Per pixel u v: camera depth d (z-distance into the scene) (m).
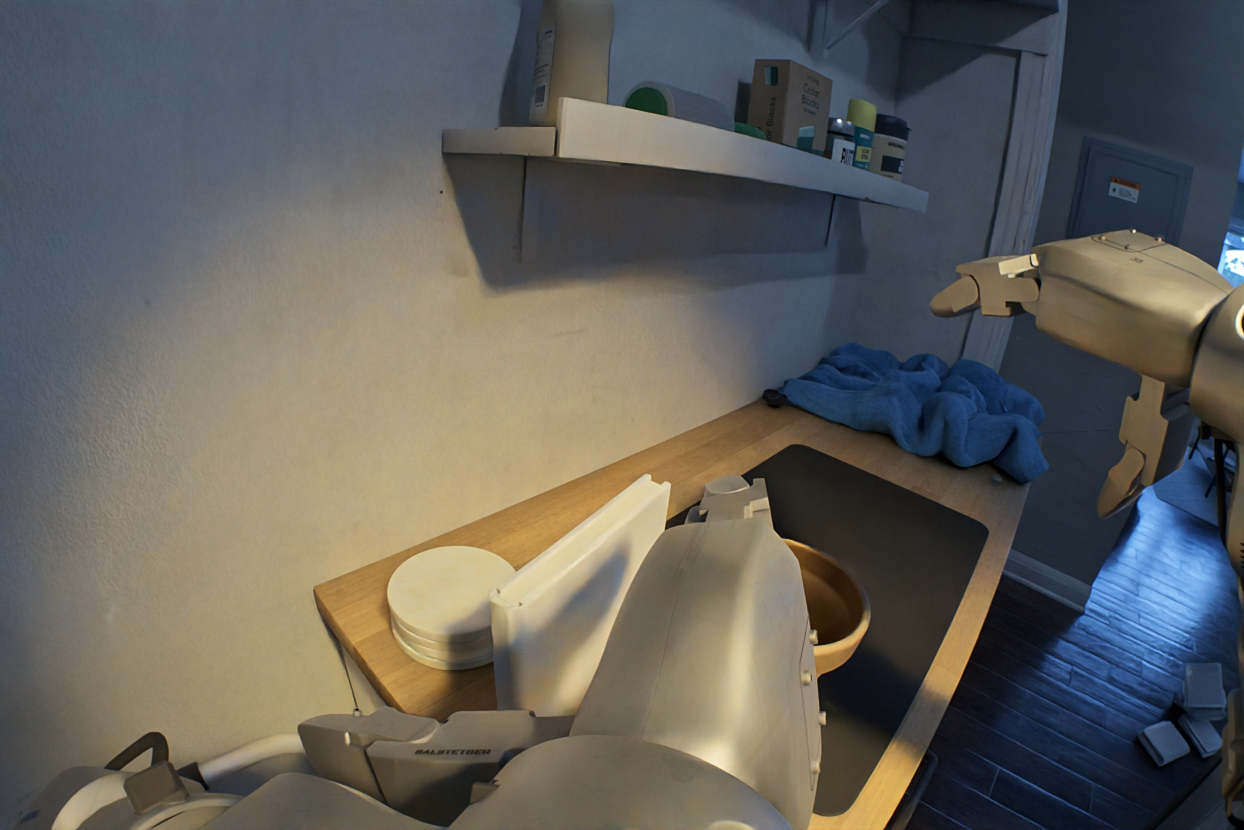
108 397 0.294
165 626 0.365
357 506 0.469
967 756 1.291
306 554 0.446
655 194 0.594
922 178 0.989
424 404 0.485
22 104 0.195
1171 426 0.177
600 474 0.678
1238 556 0.135
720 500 0.184
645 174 0.573
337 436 0.434
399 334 0.443
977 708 1.446
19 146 0.204
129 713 0.354
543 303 0.541
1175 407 0.181
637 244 0.603
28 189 0.217
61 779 0.098
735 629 0.103
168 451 0.336
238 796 0.096
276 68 0.298
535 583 0.280
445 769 0.111
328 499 0.446
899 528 0.612
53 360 0.260
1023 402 0.919
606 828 0.062
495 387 0.536
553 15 0.345
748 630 0.103
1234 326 0.127
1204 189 1.225
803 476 0.706
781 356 0.954
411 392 0.471
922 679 0.408
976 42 0.812
